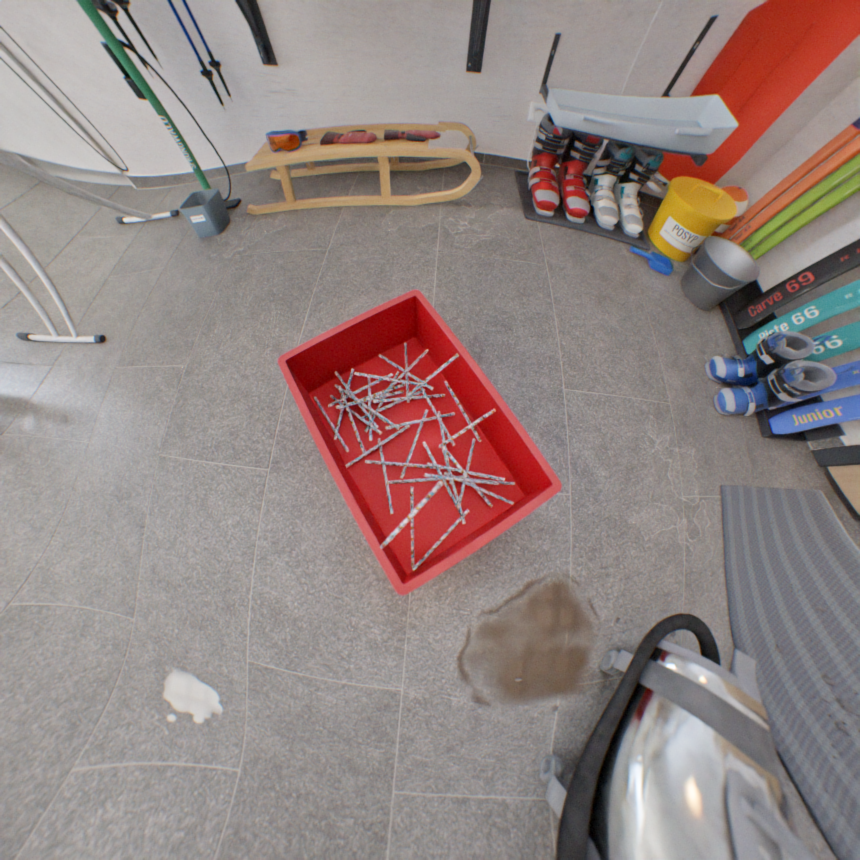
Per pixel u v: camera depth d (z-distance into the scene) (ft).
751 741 1.212
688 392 2.861
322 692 1.998
